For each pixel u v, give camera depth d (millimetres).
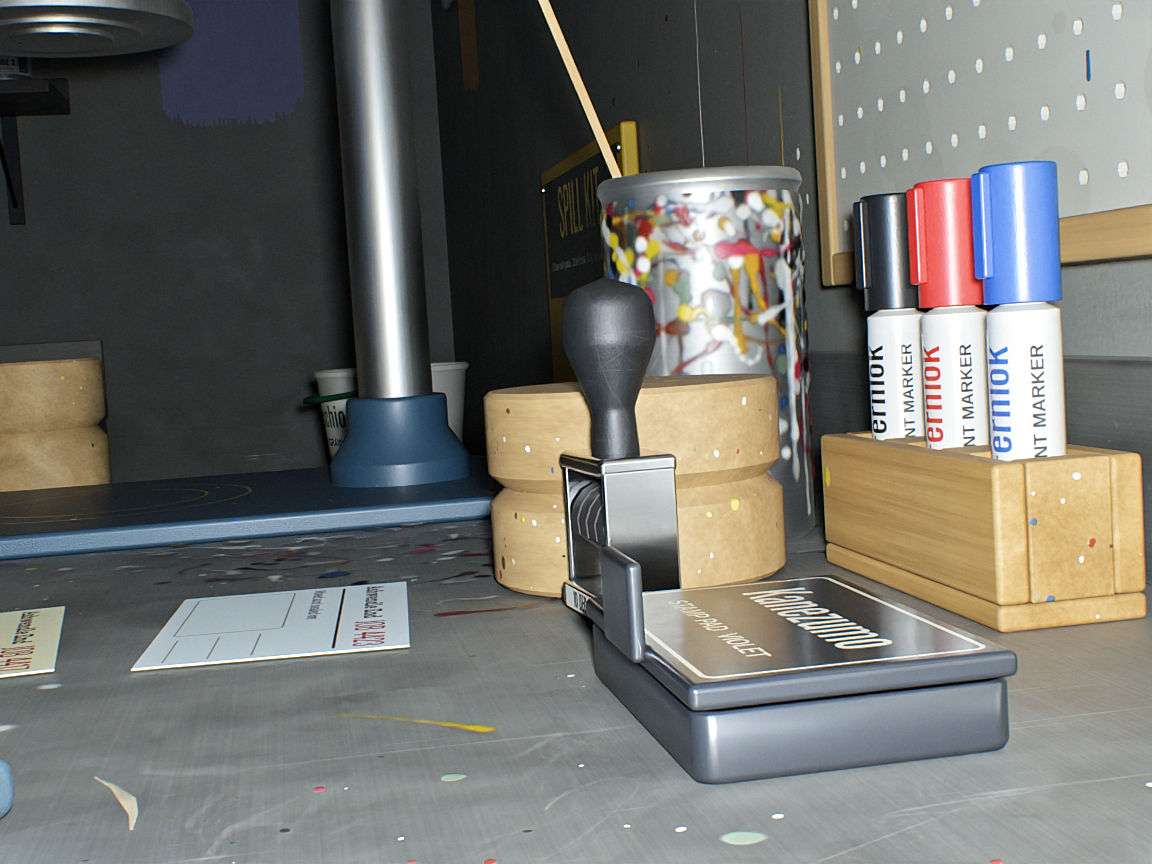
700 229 639
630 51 1281
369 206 896
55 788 355
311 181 2706
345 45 892
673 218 642
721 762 324
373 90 890
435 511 798
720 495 551
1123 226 502
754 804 313
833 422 800
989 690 335
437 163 2746
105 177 2639
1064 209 546
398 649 488
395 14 895
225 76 2667
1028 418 469
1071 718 361
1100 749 336
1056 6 541
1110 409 530
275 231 2699
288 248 2705
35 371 1037
